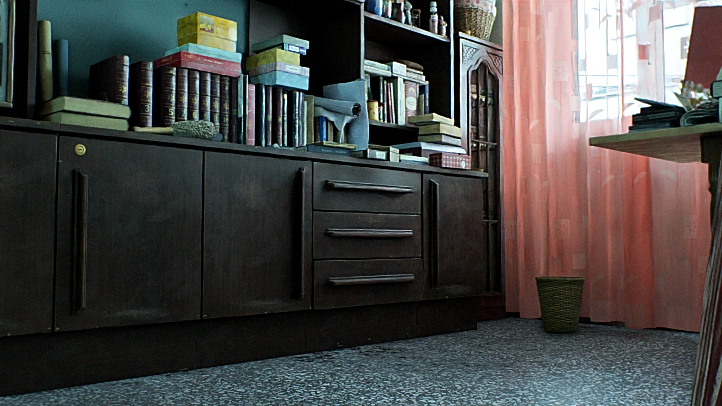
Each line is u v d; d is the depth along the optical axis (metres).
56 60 2.396
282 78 2.699
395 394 1.877
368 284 2.739
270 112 2.696
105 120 2.070
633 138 2.295
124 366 2.082
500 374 2.162
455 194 3.154
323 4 3.022
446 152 3.263
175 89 2.416
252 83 2.789
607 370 2.229
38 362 1.913
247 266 2.358
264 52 2.748
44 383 1.921
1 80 1.874
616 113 3.375
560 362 2.378
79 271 1.945
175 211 2.180
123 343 2.083
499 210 3.753
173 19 2.714
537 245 3.590
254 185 2.392
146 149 2.121
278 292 2.444
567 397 1.841
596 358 2.460
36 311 1.881
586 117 3.408
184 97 2.429
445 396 1.853
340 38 3.115
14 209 1.853
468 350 2.643
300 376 2.130
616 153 3.367
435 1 3.539
